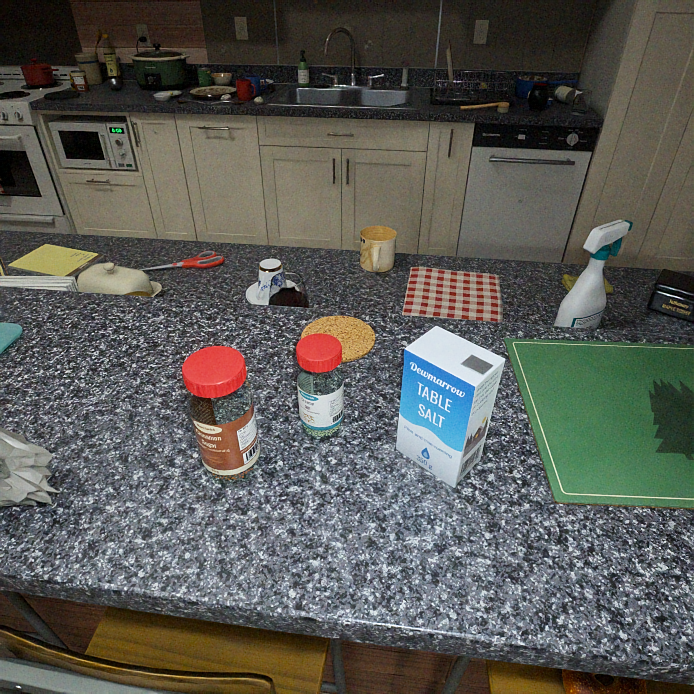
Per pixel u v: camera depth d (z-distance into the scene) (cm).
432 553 44.4
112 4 296.1
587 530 46.1
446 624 39.6
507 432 55.7
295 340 69.1
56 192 303.3
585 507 48.1
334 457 53.0
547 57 283.5
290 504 48.4
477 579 42.5
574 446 53.4
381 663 109.9
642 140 247.5
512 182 269.5
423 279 119.9
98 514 47.5
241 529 46.3
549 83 274.1
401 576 42.8
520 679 67.6
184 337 69.6
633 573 42.8
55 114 291.6
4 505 44.8
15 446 47.5
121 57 313.1
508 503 48.5
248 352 67.0
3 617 123.3
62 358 66.0
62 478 50.8
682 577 42.5
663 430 55.2
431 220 288.6
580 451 52.9
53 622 120.7
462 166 267.7
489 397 45.8
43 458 47.1
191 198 298.7
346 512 47.7
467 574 42.9
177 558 44.0
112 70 308.1
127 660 69.4
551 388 60.6
